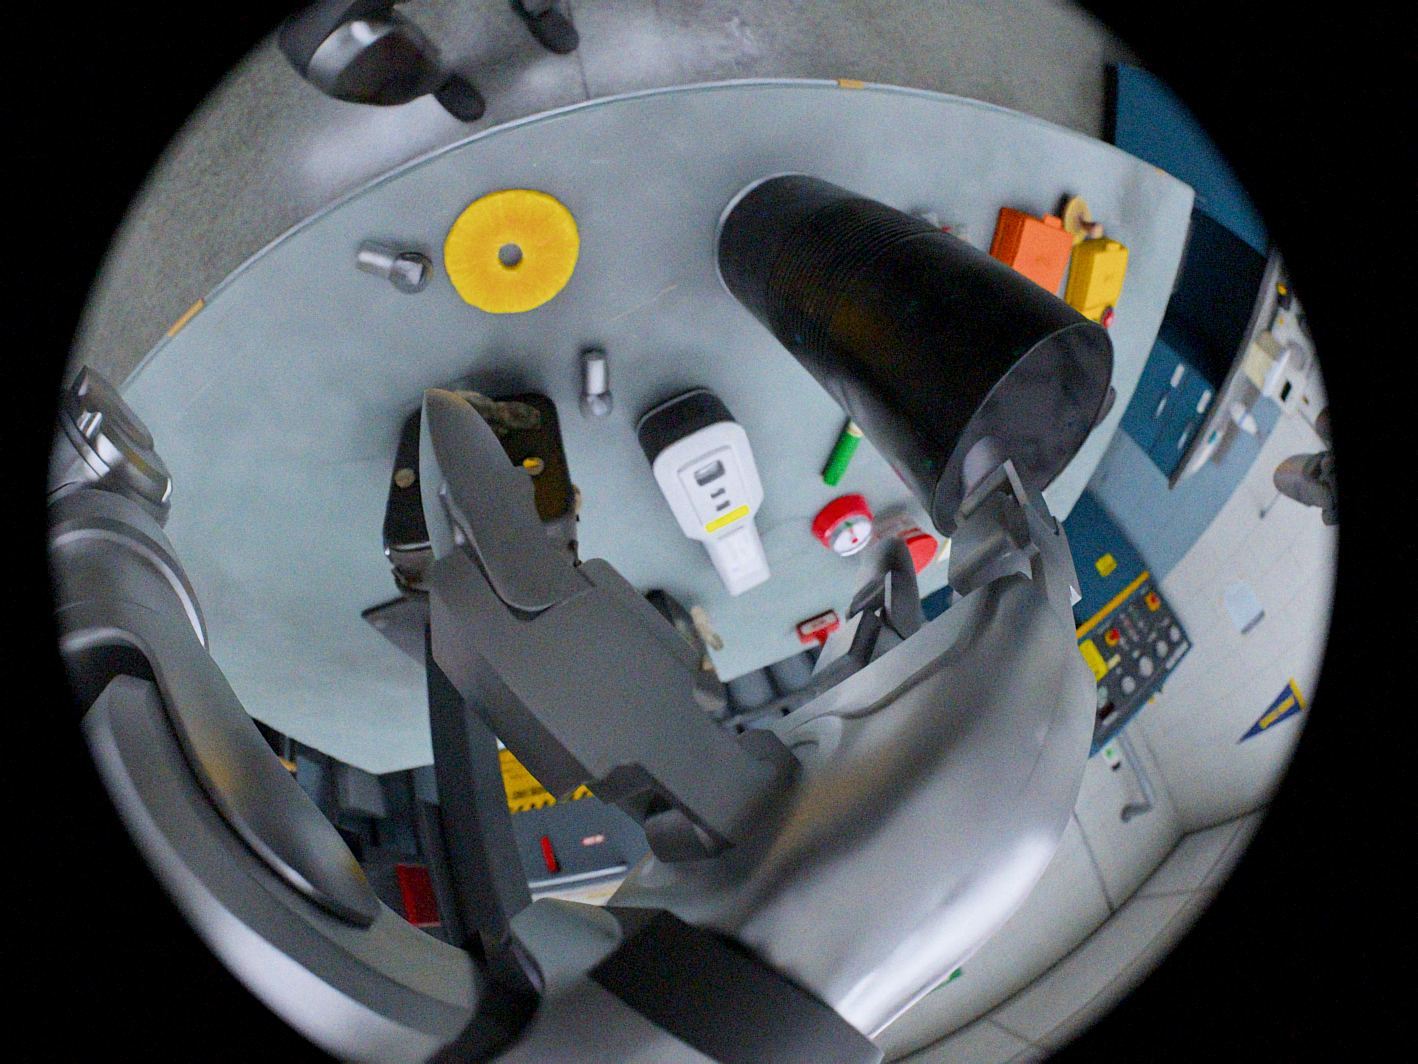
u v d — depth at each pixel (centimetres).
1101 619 177.2
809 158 22.2
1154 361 116.4
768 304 21.4
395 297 21.0
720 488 33.1
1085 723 5.2
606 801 7.0
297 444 24.2
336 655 40.7
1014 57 67.7
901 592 15.1
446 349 24.6
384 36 16.0
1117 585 183.8
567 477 24.0
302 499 27.2
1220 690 131.1
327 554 31.5
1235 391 87.3
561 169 19.4
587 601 6.7
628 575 46.0
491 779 33.8
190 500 22.0
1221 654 132.9
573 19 54.4
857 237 16.1
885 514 52.7
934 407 13.0
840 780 5.1
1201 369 97.8
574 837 169.0
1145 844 148.9
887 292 14.5
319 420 23.9
